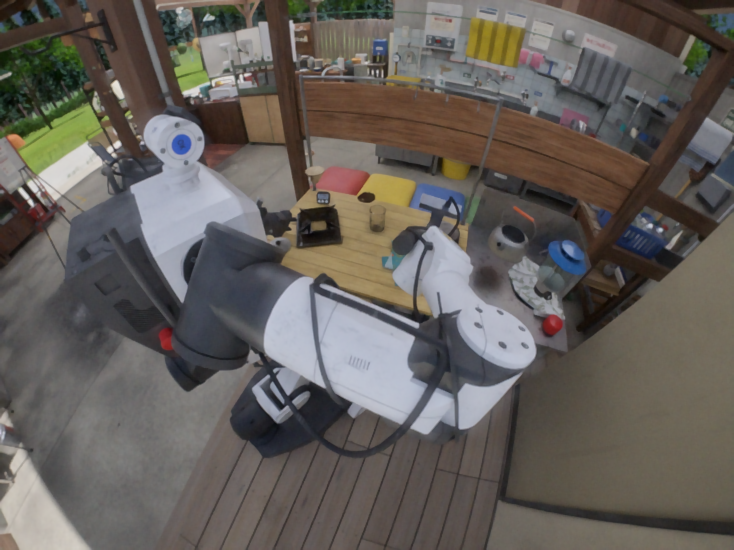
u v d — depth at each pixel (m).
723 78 0.298
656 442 0.379
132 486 0.910
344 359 0.192
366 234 1.067
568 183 0.870
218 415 1.246
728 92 0.733
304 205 1.194
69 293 1.716
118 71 0.380
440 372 0.166
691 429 0.301
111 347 1.432
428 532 0.904
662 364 0.450
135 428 1.121
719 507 0.168
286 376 1.039
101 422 1.096
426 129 0.955
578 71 0.559
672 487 0.281
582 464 0.604
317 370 0.200
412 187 1.649
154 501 0.888
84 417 1.088
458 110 0.847
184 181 0.323
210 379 1.375
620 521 0.351
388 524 0.937
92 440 1.012
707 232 0.646
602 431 0.586
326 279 0.238
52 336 1.416
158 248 0.265
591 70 0.535
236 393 1.334
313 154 3.107
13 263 1.991
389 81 0.760
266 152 3.247
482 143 0.911
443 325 0.196
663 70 1.250
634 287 1.132
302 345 0.200
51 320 1.512
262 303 0.212
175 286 0.300
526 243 0.774
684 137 0.489
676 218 0.702
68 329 1.478
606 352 0.706
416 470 1.105
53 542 0.568
